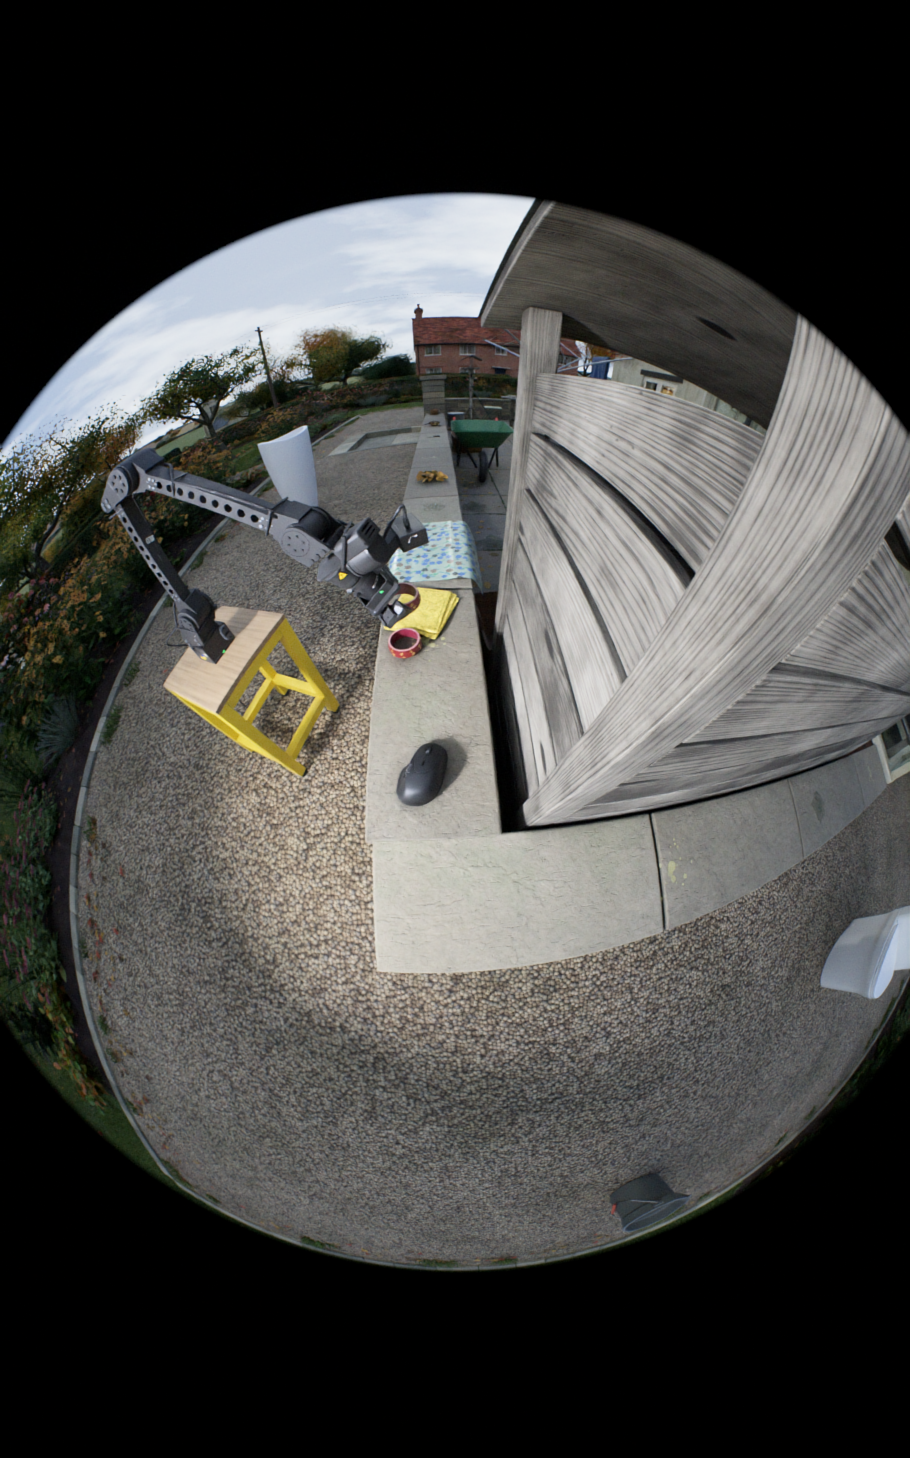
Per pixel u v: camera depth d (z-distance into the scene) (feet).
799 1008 1.388
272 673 3.515
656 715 0.558
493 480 8.006
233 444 22.055
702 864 1.588
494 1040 2.159
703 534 0.371
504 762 2.987
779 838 1.584
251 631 2.258
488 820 1.783
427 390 7.762
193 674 2.085
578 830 1.745
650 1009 2.151
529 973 2.513
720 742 0.712
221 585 5.409
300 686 3.484
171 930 2.420
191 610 1.642
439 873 1.653
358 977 2.481
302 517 1.124
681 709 0.489
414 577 2.745
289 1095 1.554
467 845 1.723
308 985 2.386
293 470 4.987
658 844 1.681
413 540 1.374
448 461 4.588
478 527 6.378
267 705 3.903
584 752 0.953
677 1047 1.794
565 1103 1.631
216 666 2.105
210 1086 1.270
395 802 1.832
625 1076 1.723
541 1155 1.134
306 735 3.278
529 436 1.098
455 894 1.600
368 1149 1.195
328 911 2.792
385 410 19.129
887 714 0.662
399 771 1.918
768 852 1.550
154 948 2.226
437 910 1.559
